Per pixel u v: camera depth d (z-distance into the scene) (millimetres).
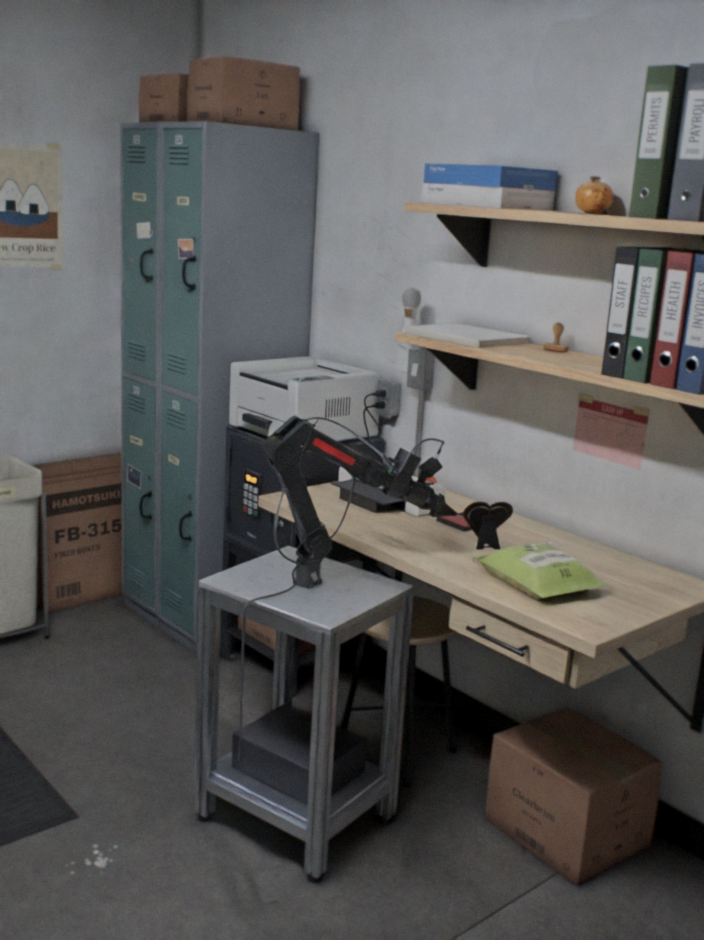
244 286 3325
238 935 2259
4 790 2726
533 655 2251
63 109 3549
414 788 2853
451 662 3234
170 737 3040
